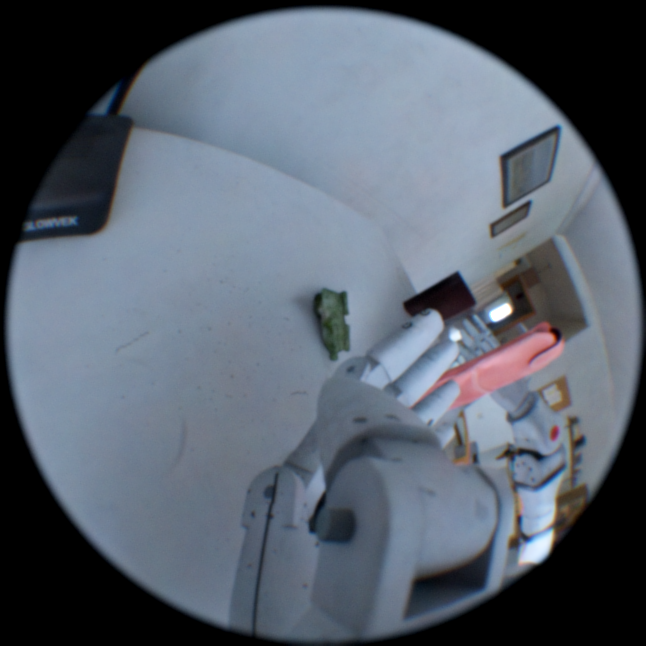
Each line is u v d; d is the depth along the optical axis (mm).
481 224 1080
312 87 272
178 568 55
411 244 1058
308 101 301
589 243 1236
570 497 1428
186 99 207
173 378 108
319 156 446
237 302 160
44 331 58
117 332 93
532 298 4197
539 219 1280
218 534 81
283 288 201
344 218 389
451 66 225
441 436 102
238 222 195
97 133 69
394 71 254
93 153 68
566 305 2735
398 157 508
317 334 206
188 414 106
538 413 274
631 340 820
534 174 646
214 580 61
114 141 81
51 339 60
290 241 240
